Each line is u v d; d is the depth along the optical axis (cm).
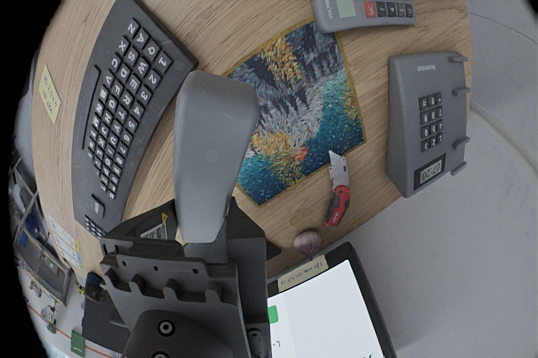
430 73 15.7
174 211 12.2
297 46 14.3
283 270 46.7
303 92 17.7
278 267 44.5
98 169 12.7
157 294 5.0
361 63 16.6
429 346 18.4
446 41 14.2
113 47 6.6
